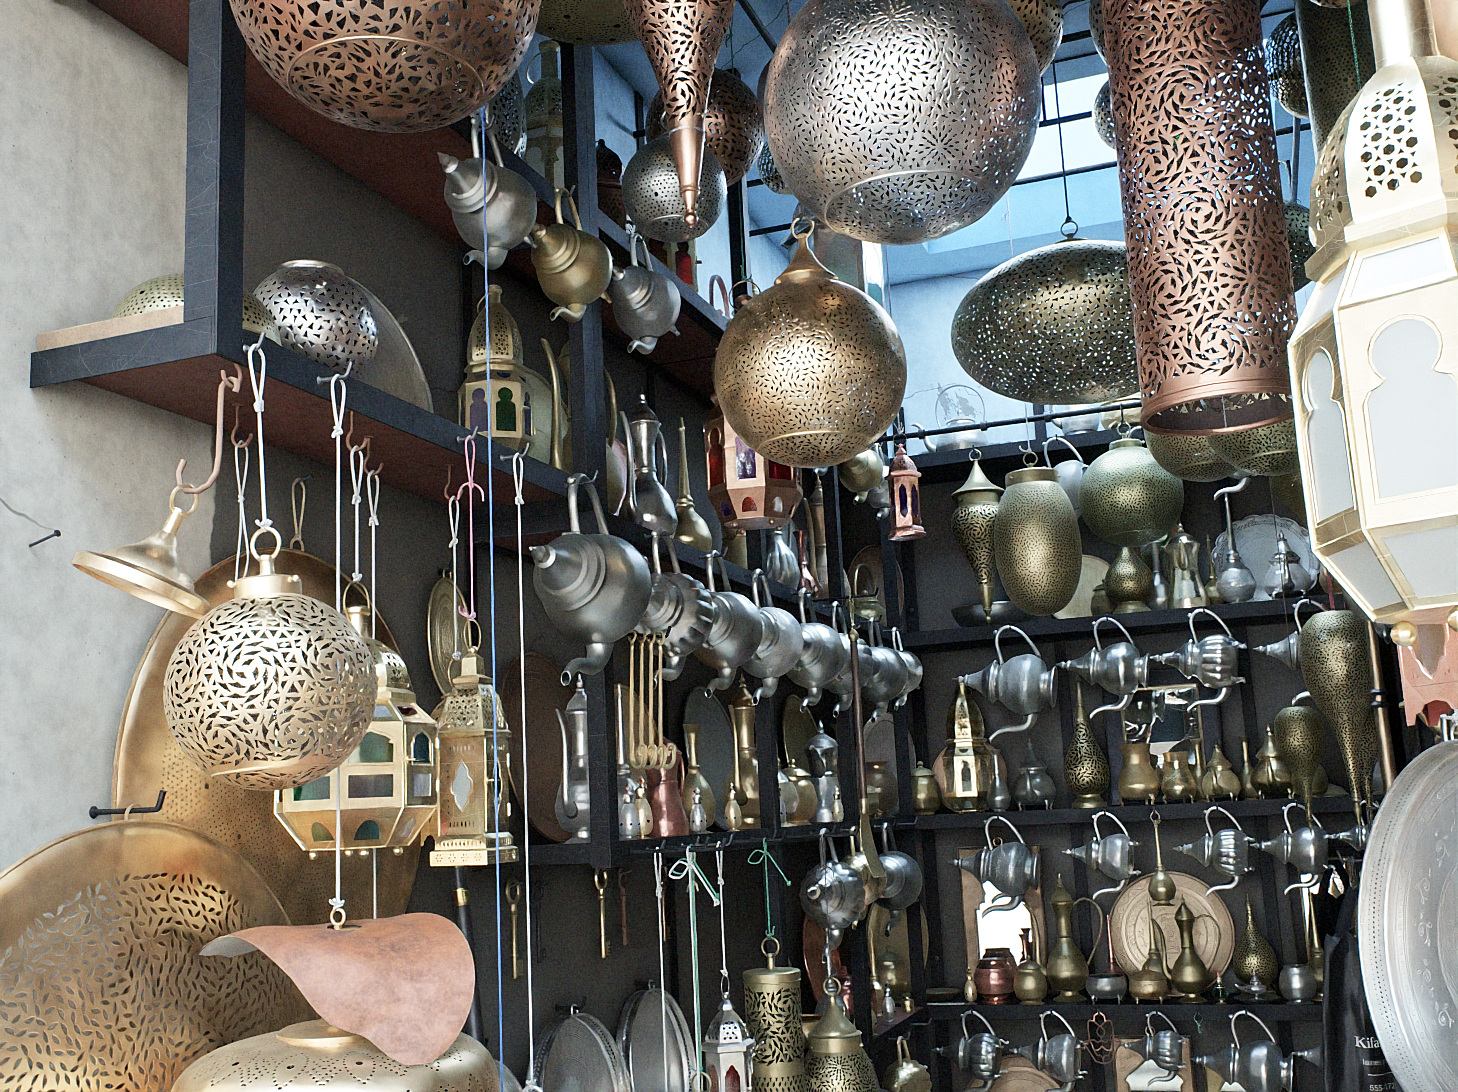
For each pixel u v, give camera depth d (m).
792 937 3.275
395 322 1.949
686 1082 2.540
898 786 3.618
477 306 2.026
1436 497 0.526
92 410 1.429
